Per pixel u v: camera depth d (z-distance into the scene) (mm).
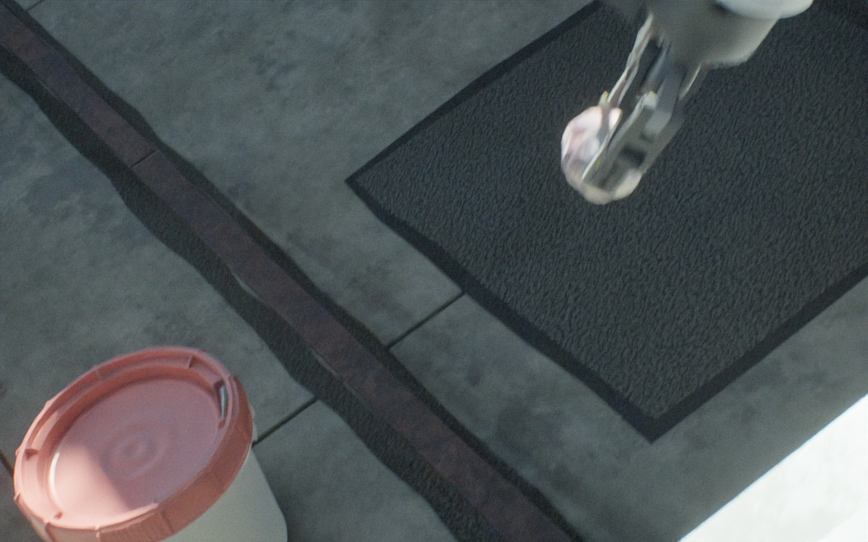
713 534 1386
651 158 1124
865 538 1341
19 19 4008
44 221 3468
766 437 2581
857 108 2989
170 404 2636
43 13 4000
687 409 2660
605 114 1183
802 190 2897
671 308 2809
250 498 2602
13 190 3570
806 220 2849
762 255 2826
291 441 2865
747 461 2562
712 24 1081
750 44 1100
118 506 2526
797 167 2937
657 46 1129
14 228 3482
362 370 2920
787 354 2675
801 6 1071
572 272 2930
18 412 3112
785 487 1396
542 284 2932
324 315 3038
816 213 2853
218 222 3297
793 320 2715
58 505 2559
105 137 3592
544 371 2801
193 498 2474
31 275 3365
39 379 3155
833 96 3027
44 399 3115
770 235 2851
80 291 3288
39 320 3267
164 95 3636
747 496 1401
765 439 2579
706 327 2759
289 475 2815
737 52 1100
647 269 2883
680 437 2629
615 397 2718
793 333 2697
